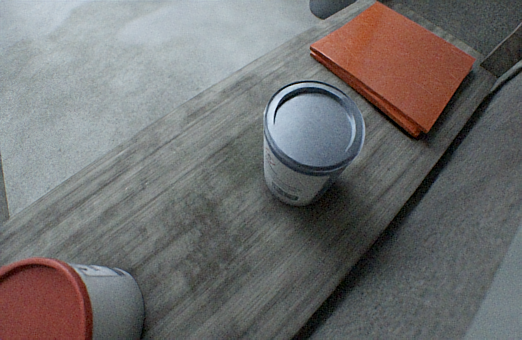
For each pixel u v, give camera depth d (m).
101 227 0.318
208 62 0.723
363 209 0.331
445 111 0.417
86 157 0.564
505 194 0.182
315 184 0.239
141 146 0.381
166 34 0.796
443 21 0.707
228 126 0.399
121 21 0.843
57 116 0.627
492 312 0.113
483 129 0.361
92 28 0.827
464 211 0.219
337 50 0.454
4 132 0.603
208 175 0.356
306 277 0.290
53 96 0.665
